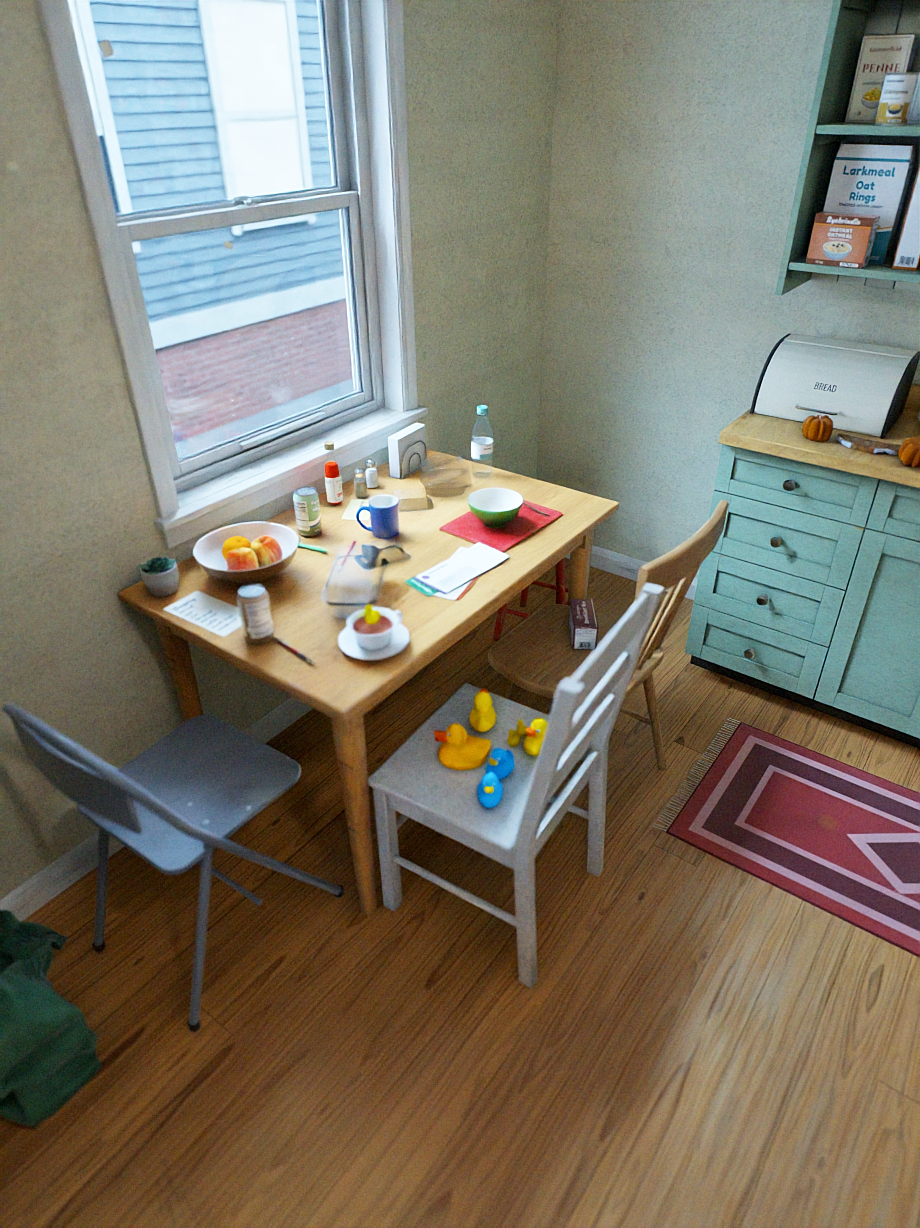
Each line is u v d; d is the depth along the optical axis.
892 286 2.372
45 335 1.633
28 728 1.538
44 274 1.593
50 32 1.450
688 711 2.694
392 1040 1.777
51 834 2.045
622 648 1.578
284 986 1.886
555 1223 1.489
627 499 3.262
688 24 2.394
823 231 2.190
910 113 2.071
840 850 2.196
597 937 1.986
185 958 1.949
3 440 1.633
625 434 3.135
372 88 2.155
